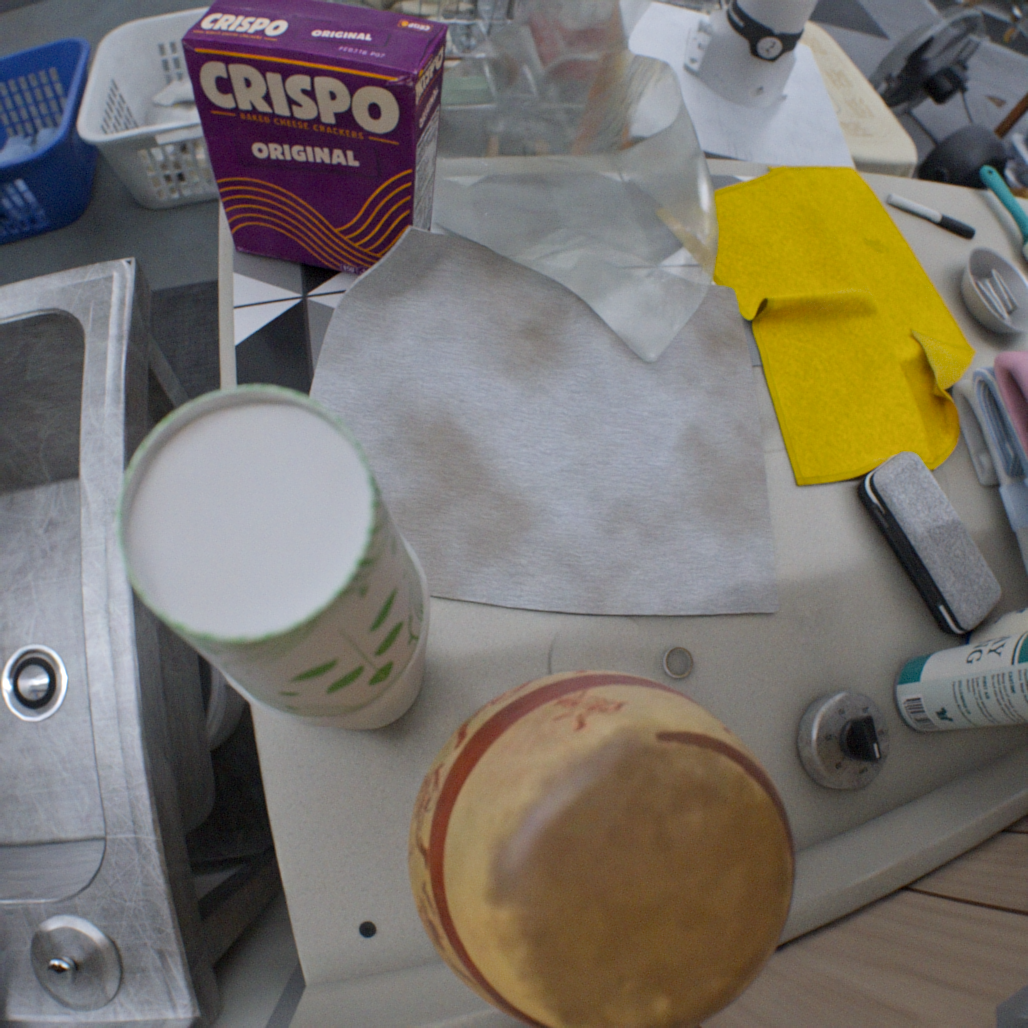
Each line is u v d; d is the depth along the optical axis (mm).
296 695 172
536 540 481
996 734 496
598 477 504
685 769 172
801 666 487
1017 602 541
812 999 263
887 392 577
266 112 374
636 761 171
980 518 562
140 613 420
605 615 476
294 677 151
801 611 501
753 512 517
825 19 2398
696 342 555
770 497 528
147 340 511
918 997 228
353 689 188
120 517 119
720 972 157
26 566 676
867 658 498
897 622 513
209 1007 352
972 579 487
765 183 645
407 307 522
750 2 764
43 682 639
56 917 331
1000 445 548
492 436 501
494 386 512
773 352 570
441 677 445
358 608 138
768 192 641
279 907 685
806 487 537
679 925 159
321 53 329
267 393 133
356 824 407
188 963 346
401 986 348
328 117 372
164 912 349
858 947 300
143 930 344
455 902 170
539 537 482
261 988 422
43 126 1521
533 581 472
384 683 209
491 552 474
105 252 1475
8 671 636
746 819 170
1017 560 556
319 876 392
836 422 561
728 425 538
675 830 167
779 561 511
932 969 247
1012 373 503
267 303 509
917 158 2144
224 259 519
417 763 425
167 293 1461
